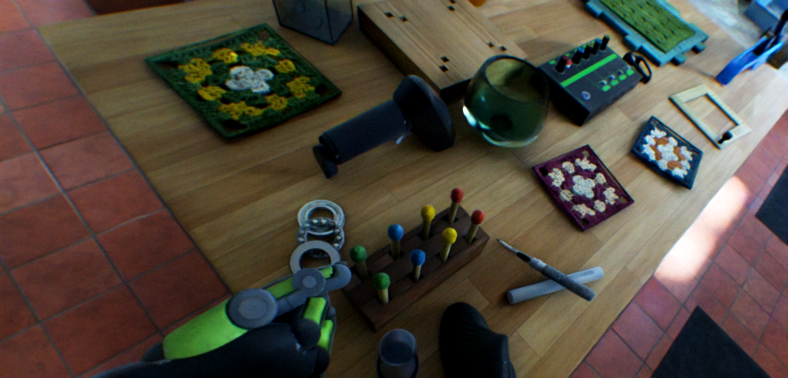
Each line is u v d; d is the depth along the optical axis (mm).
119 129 322
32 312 882
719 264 1719
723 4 1013
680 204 514
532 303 369
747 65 708
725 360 1461
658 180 524
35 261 929
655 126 587
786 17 624
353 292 279
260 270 304
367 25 458
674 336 1444
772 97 779
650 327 1428
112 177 1080
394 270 297
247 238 313
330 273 200
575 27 657
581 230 435
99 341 896
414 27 462
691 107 651
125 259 993
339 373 287
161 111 342
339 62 441
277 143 364
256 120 362
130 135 323
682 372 1370
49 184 1020
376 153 395
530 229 412
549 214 431
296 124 381
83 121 1129
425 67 434
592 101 513
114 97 335
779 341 1607
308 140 377
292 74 410
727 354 1478
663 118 605
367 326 310
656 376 1331
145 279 986
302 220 331
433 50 453
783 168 2330
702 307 1561
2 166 1004
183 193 314
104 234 1005
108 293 946
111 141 1127
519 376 330
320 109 400
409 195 384
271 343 166
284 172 352
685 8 863
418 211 378
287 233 326
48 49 1202
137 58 360
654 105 616
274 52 411
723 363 1449
